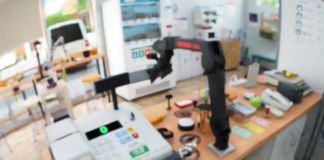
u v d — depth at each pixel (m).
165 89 3.982
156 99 3.614
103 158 0.676
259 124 1.098
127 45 2.936
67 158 0.589
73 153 0.605
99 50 3.414
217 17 4.362
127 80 0.809
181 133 1.053
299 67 1.624
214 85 0.768
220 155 0.887
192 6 3.843
